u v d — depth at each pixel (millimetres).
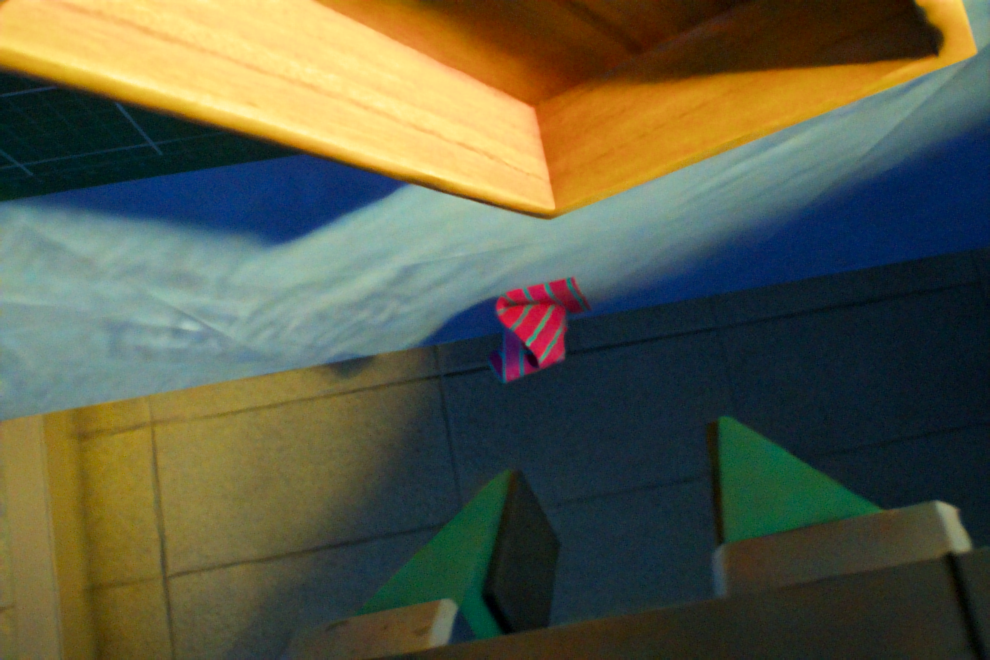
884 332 1192
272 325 646
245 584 1102
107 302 507
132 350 644
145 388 812
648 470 1145
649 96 283
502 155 284
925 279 1209
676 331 1183
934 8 201
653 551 1125
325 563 1110
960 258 1217
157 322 575
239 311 586
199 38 187
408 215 449
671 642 71
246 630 1091
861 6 243
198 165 335
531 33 260
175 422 1139
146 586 1097
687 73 275
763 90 260
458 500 1130
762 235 644
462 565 115
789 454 108
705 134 271
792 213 594
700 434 1157
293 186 381
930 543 80
